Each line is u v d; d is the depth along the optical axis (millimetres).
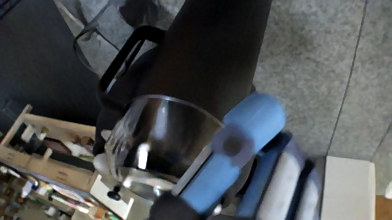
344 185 641
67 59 2353
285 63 513
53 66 2523
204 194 84
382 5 352
